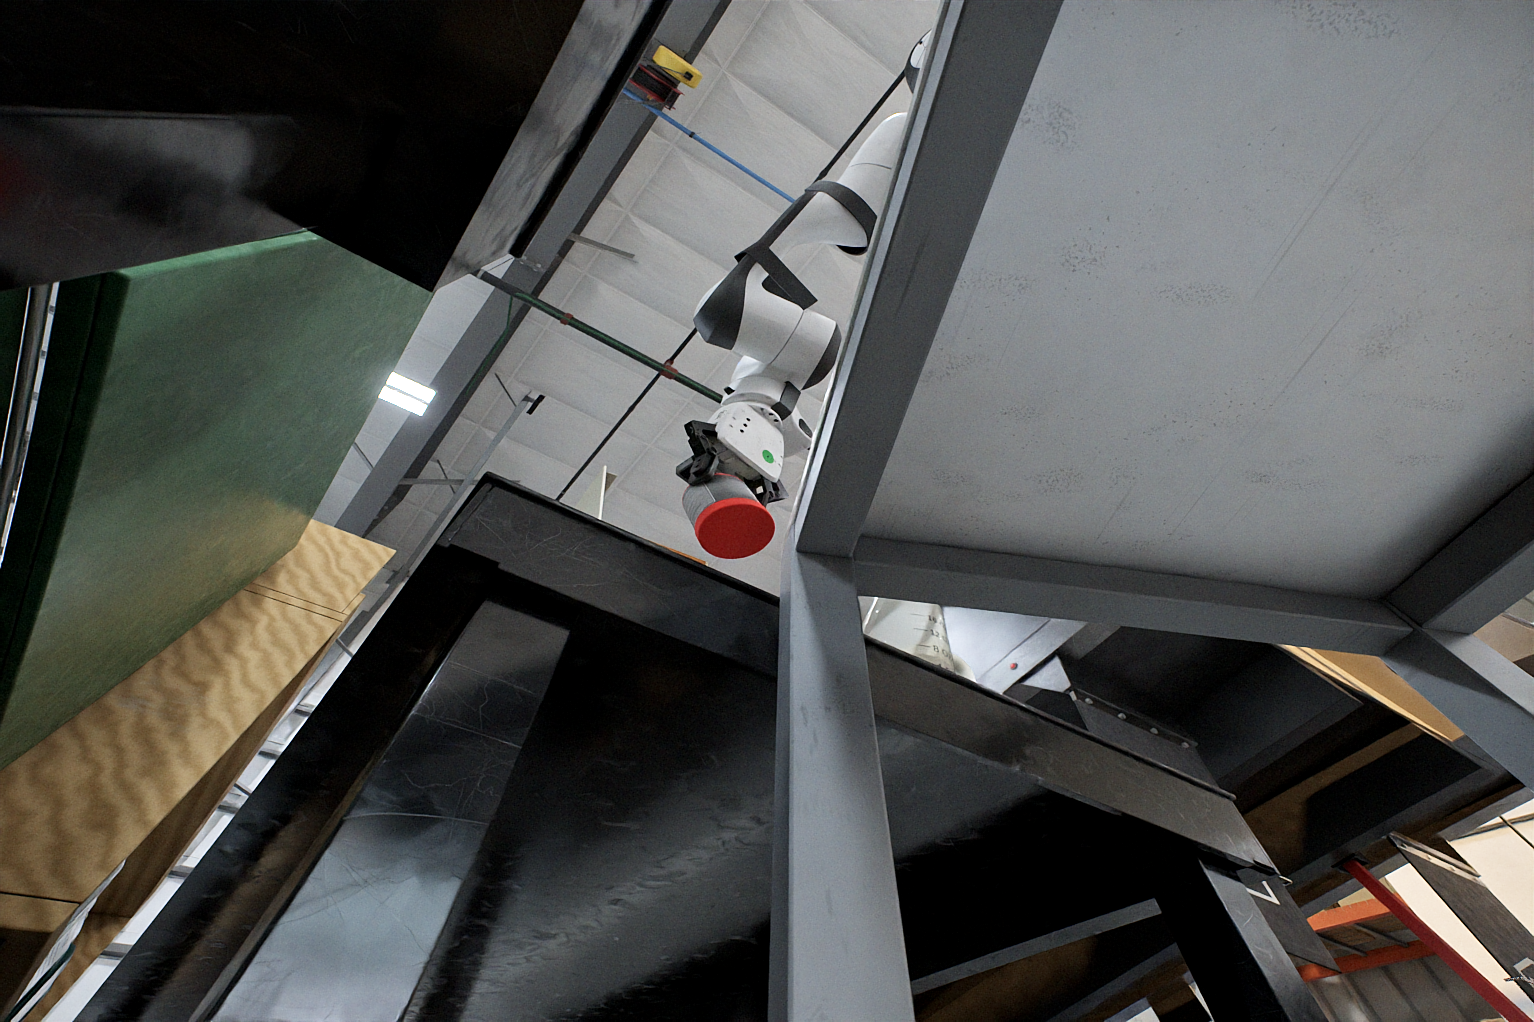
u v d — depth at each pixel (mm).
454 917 853
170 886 5072
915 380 369
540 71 250
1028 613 483
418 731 297
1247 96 316
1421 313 379
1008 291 373
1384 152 330
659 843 727
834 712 333
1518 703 427
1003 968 3471
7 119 138
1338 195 342
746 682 551
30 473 504
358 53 295
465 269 325
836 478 411
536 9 239
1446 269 364
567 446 7358
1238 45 304
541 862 758
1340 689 2385
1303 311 378
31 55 155
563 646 376
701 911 837
